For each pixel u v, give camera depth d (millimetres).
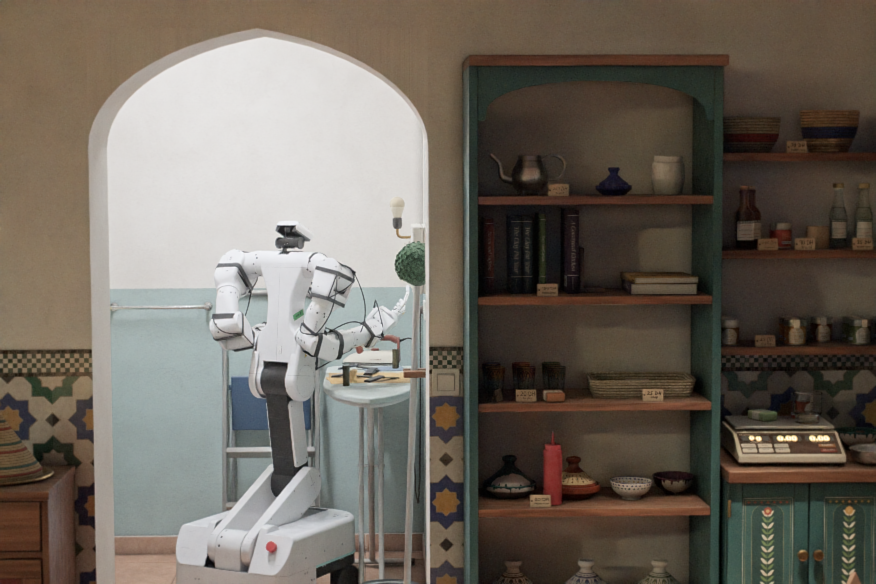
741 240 4932
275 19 4993
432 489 5115
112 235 7558
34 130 4992
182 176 7550
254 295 7601
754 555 4767
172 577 7238
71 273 5028
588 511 4799
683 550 5149
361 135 7565
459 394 5096
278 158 7559
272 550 6271
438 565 5134
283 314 6587
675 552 5148
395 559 7426
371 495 7087
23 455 4822
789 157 4880
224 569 6362
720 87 4717
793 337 4963
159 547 7665
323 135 7559
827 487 4754
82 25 4974
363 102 7554
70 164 5003
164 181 7548
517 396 4812
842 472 4722
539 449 5109
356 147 7568
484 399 4858
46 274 5026
